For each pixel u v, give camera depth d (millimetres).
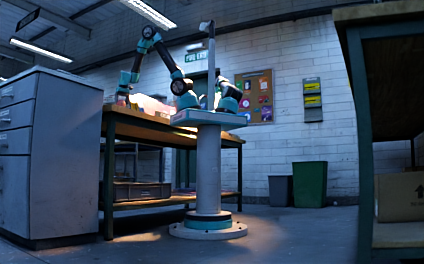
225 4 4817
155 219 2584
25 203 1216
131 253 1388
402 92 1395
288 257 1333
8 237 1386
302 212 3033
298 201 3473
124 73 2158
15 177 1292
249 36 4512
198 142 2087
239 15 4653
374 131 2782
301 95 3996
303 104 3916
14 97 1410
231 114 2095
